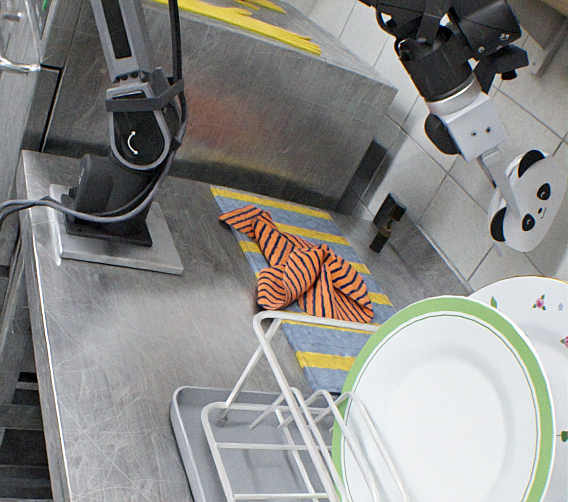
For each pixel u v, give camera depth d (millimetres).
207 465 544
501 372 399
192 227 832
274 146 954
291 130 938
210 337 676
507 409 394
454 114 564
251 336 700
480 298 503
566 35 690
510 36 508
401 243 982
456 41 525
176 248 782
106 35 600
